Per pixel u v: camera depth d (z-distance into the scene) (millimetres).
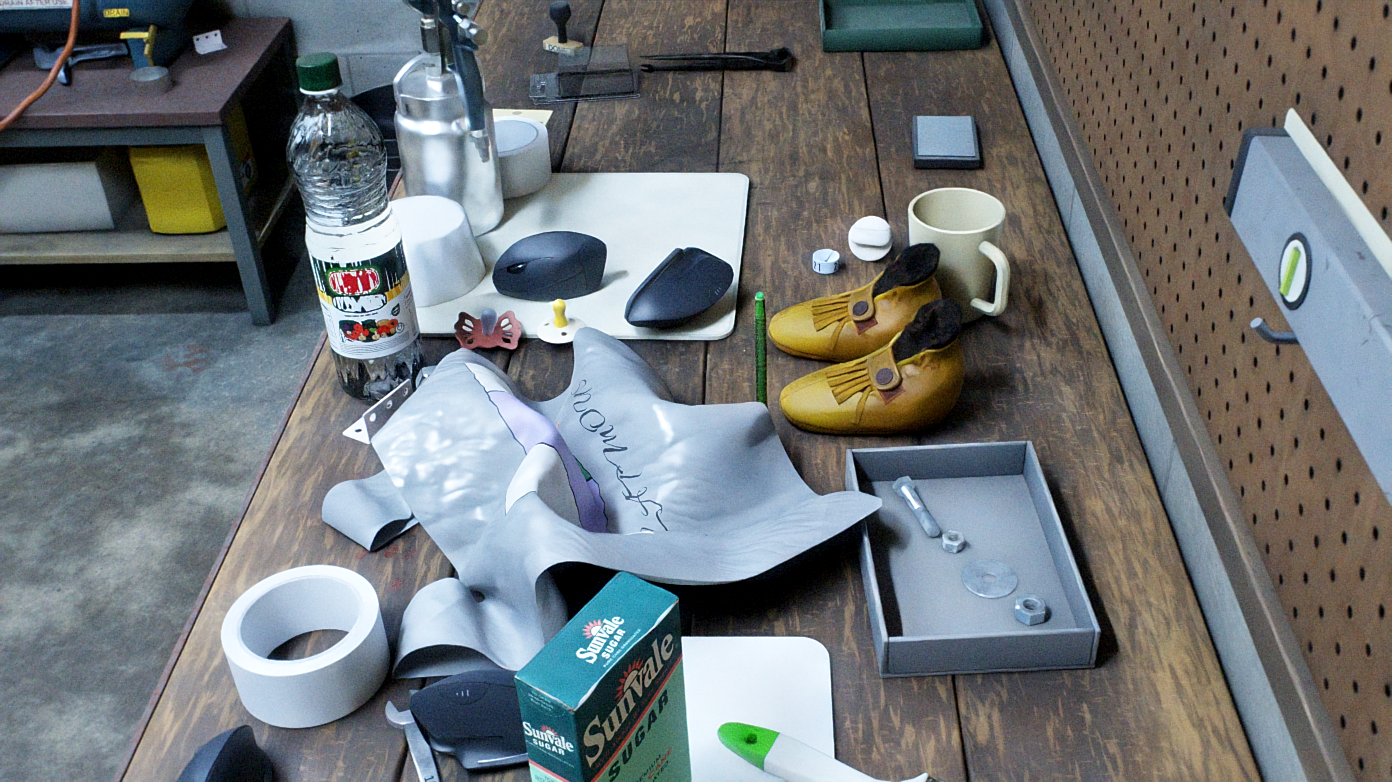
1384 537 637
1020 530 1013
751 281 1320
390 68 3154
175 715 906
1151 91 1021
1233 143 841
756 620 955
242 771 820
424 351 1244
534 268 1276
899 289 1150
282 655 946
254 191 3104
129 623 2259
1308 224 660
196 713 907
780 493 1052
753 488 1043
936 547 1002
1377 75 641
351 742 882
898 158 1519
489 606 971
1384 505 637
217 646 956
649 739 738
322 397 1193
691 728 876
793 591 977
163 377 2836
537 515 886
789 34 1823
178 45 2925
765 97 1663
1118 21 1116
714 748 862
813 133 1577
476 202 1377
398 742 880
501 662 921
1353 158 668
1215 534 850
